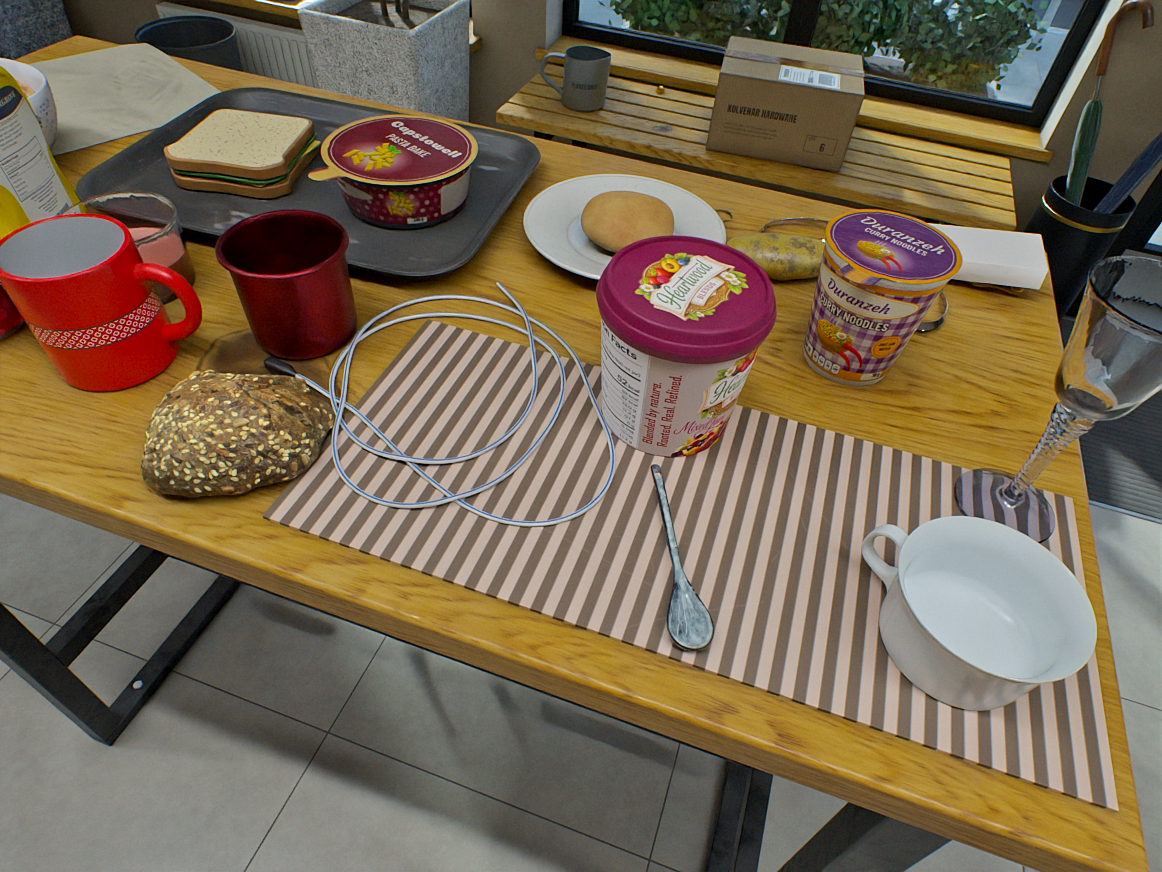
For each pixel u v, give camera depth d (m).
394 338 0.575
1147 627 1.559
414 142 0.683
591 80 2.009
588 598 0.425
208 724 1.291
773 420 0.537
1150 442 1.949
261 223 0.538
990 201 1.867
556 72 2.250
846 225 0.532
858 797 0.380
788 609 0.429
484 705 1.347
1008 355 0.614
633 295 0.441
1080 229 1.884
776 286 0.660
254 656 1.382
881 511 0.484
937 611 0.428
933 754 0.379
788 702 0.393
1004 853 0.370
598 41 2.365
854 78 1.841
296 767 1.252
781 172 1.898
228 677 1.351
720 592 0.434
